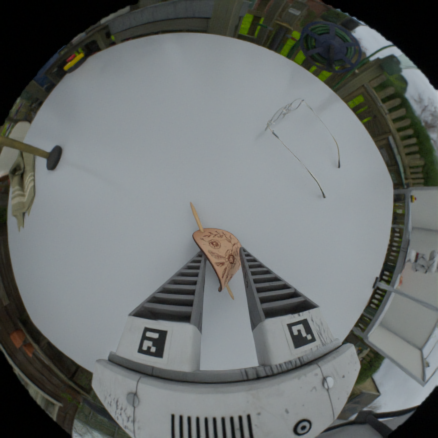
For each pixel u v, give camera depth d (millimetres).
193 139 114
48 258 78
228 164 127
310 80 116
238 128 120
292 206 151
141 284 128
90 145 79
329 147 151
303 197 153
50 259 80
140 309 51
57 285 88
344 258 199
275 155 135
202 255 102
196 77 89
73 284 100
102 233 108
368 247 229
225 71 93
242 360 192
